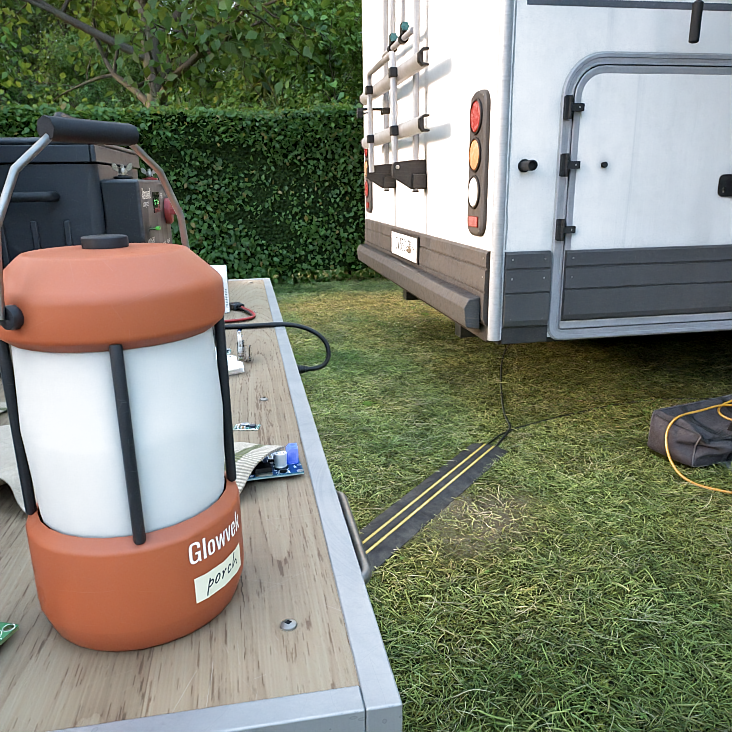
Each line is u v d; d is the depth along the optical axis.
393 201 3.488
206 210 5.629
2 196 0.209
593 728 1.129
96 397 0.227
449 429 2.508
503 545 1.704
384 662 0.246
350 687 0.234
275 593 0.291
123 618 0.246
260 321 0.870
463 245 2.388
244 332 0.806
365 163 4.049
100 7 10.202
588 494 1.959
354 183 5.752
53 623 0.257
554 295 2.189
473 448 2.301
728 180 2.182
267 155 5.593
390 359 3.450
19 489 0.365
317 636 0.262
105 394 0.227
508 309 2.160
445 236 2.627
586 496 1.954
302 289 5.753
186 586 0.254
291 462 0.414
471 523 1.813
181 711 0.226
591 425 2.516
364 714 0.225
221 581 0.268
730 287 2.276
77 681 0.241
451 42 2.403
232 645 0.258
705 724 1.128
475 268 2.258
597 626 1.390
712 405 2.336
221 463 0.274
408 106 3.059
